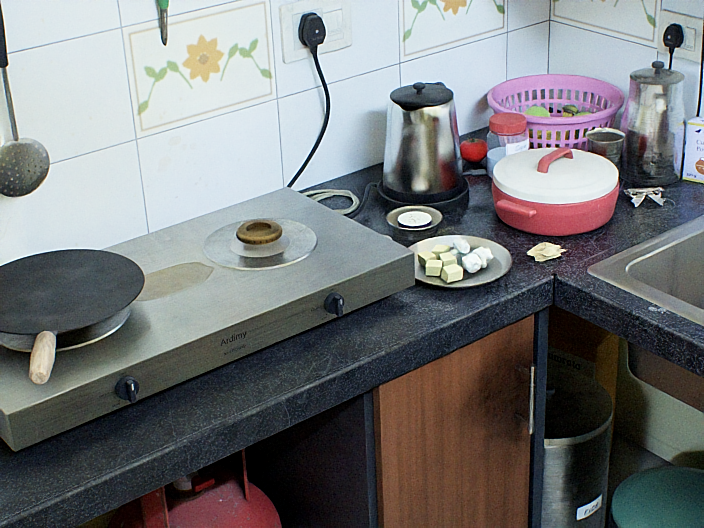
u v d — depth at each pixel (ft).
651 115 7.490
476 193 7.695
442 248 6.866
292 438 6.978
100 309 5.673
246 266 6.329
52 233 6.829
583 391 8.154
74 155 6.746
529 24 8.634
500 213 7.238
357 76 7.818
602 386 8.243
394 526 6.607
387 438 6.318
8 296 5.840
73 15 6.456
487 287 6.583
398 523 6.620
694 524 7.202
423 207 7.320
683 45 7.833
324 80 7.537
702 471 7.701
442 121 7.273
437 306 6.419
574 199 6.940
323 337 6.181
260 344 5.954
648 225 7.182
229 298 6.029
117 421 5.584
